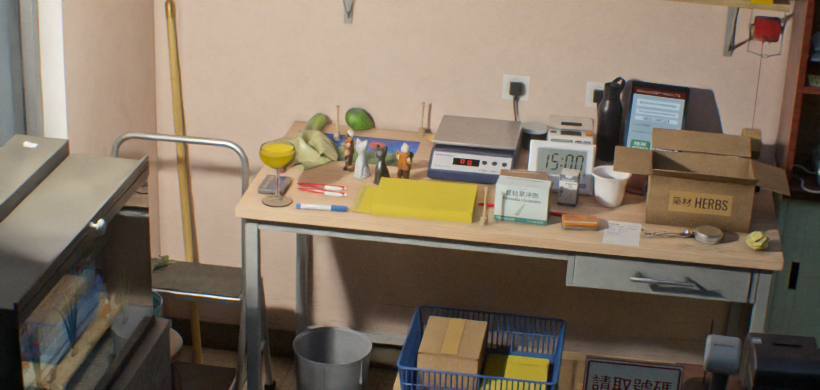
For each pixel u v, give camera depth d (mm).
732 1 3929
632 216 3951
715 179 3795
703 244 3797
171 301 4878
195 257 4798
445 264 4658
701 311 4576
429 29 4367
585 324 4660
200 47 4509
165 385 3606
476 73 4397
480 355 4356
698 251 3755
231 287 4287
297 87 4508
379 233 3913
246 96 4547
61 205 3135
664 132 4091
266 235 4723
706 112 4324
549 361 4544
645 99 4255
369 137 4432
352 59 4444
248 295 4047
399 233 3865
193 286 4283
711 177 3768
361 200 3973
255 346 4107
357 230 3920
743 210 3849
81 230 2986
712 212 3866
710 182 3835
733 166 4012
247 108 4562
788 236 4122
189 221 4649
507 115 4432
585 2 4257
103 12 4036
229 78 4533
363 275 4721
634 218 3939
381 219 3874
